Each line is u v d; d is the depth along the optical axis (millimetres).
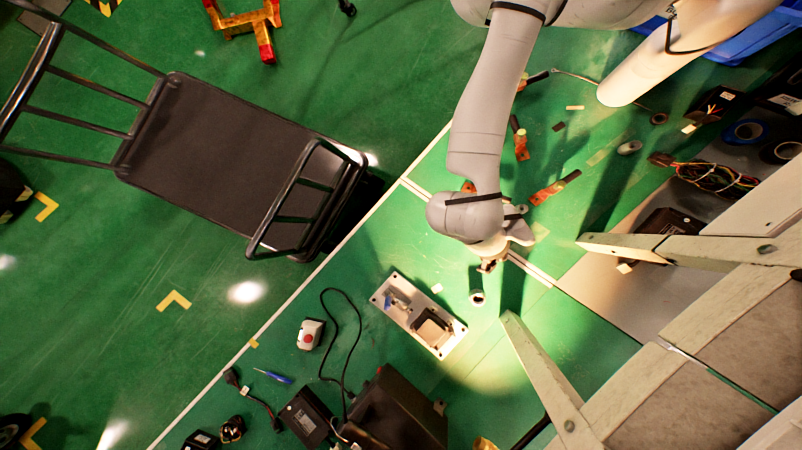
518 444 480
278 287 1821
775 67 812
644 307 817
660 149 832
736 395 345
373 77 1806
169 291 1919
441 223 427
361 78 1817
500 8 351
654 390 354
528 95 888
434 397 880
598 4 449
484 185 394
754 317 346
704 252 446
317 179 1511
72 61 2086
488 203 395
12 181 1984
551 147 870
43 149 2084
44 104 2098
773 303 345
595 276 836
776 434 329
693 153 822
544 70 885
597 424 375
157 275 1936
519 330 698
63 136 2072
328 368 930
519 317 845
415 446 760
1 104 2132
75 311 1991
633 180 836
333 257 948
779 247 374
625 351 819
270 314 1818
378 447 709
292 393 942
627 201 835
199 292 1891
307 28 1882
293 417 890
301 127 1539
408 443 763
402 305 868
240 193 1567
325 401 925
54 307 2010
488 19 408
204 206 1590
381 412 776
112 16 2063
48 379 1981
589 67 869
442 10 1765
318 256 1796
